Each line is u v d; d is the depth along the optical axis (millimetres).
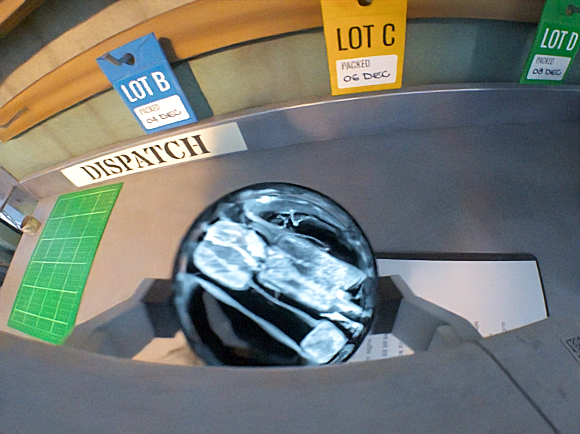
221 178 391
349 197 329
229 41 267
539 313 198
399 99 330
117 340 69
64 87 283
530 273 223
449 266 251
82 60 257
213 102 363
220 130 371
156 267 324
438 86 319
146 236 357
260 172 382
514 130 339
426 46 289
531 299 208
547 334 51
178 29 248
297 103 345
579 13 156
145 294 83
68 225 409
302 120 362
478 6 217
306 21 251
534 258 231
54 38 240
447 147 344
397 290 90
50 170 416
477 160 322
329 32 233
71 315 301
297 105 343
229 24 250
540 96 298
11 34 214
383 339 227
